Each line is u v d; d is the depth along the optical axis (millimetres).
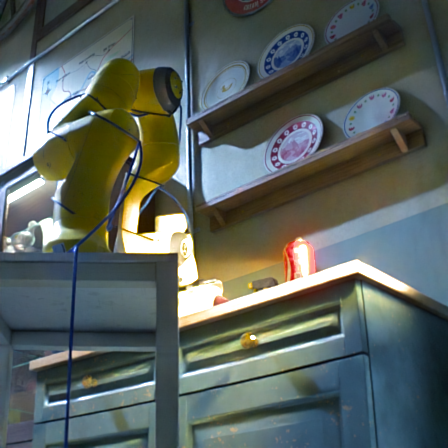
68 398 1099
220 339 1603
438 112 2004
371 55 2232
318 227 2176
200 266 2477
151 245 1829
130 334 1572
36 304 1442
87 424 1807
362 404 1291
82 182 1496
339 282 1434
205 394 1571
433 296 1821
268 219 2332
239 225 2414
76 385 1895
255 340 1522
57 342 1569
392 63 2184
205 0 2992
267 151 2406
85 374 1886
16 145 3715
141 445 1657
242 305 1569
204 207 2439
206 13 2956
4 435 1485
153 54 3123
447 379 1541
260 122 2513
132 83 1729
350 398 1314
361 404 1293
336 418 1327
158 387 1139
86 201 1479
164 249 1813
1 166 3744
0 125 3918
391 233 1983
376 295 1437
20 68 3946
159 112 1860
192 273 1918
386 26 2174
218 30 2860
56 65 3711
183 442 1564
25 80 3902
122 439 1711
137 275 1236
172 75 1815
